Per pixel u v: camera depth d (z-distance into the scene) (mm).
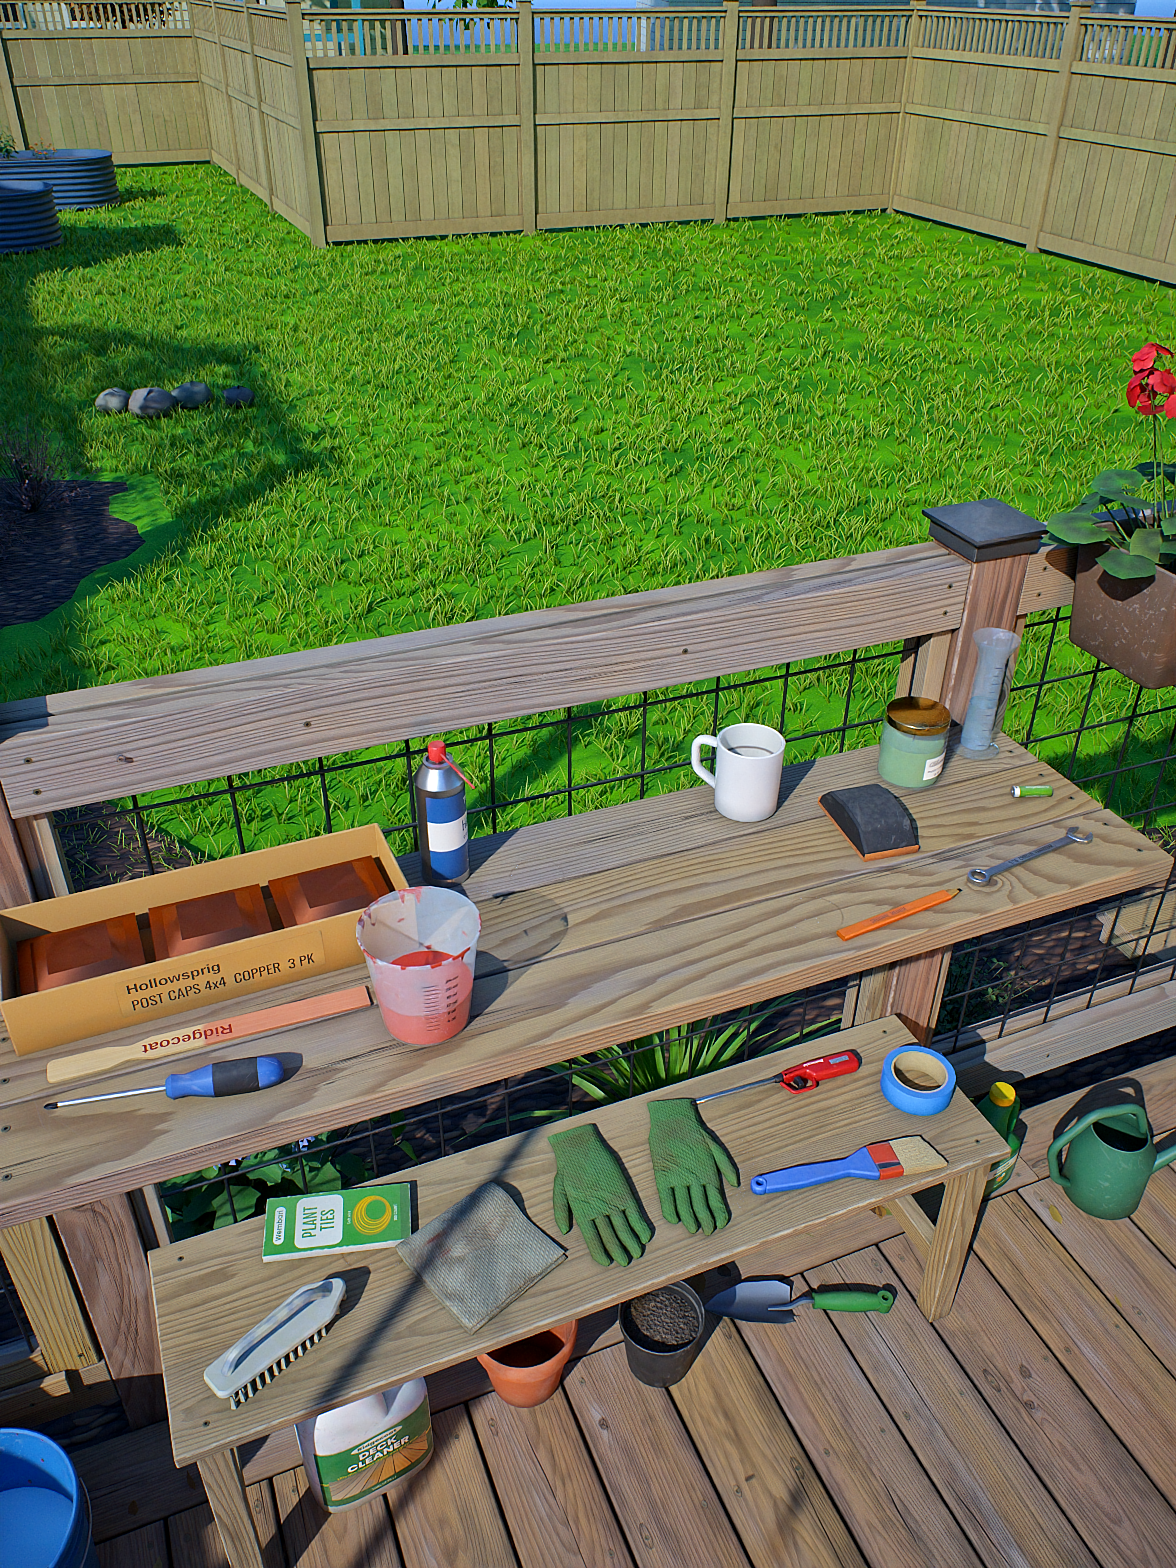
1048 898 1386
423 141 11380
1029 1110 2309
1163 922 3196
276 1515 1709
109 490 6183
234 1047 1185
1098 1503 1717
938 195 12566
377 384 7742
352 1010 1231
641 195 12320
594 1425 1807
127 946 1245
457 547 5570
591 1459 1777
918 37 12403
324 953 1258
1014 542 1560
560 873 1415
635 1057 2712
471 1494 1724
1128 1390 1854
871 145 12866
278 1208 1632
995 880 1407
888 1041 1907
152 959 1284
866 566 1558
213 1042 1188
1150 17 9787
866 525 5789
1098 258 10795
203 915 1265
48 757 1221
